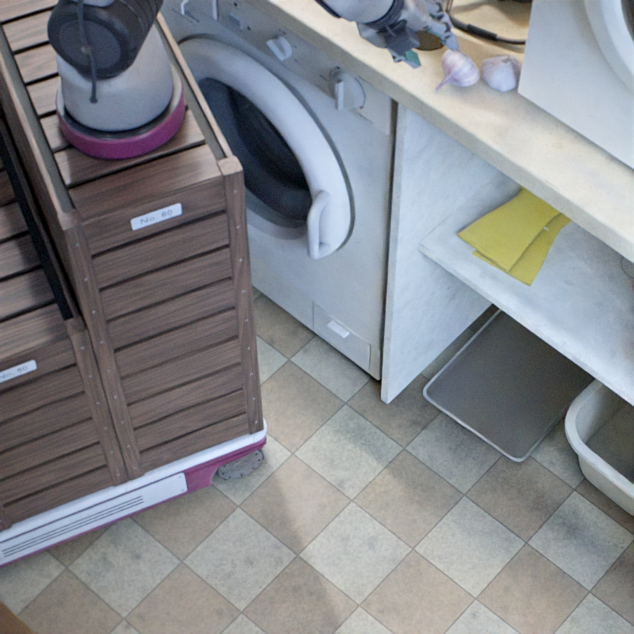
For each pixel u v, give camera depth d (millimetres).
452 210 2324
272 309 2742
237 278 2015
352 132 2103
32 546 2360
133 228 1804
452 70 1817
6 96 1910
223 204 1856
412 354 2615
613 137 1787
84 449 2207
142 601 2437
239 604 2458
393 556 2537
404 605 2497
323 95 2079
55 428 2113
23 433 2080
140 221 1799
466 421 2680
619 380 2217
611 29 1596
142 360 2076
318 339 2724
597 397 2605
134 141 1771
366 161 2137
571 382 2750
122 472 2320
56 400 2064
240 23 2061
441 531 2571
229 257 1965
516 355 2762
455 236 2305
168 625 2423
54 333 1931
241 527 2524
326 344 2721
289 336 2719
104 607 2422
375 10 1539
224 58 2121
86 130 1760
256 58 2139
